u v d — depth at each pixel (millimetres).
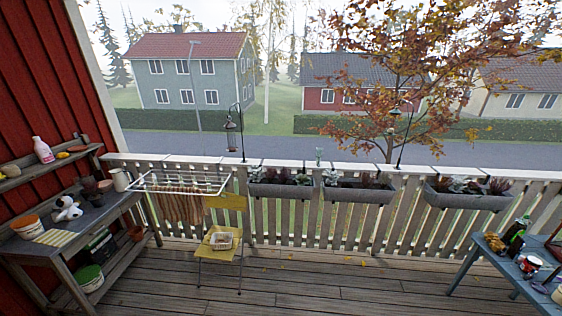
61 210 1565
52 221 1586
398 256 2322
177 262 2251
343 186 1869
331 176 1770
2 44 1388
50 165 1530
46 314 1675
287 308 1842
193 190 1742
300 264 2230
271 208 2155
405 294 1945
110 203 1787
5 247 1365
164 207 1829
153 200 2263
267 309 1826
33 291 1558
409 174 1814
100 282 1759
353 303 1872
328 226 2188
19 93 1467
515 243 1435
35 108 1577
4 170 1333
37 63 1560
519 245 1401
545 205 1843
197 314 1797
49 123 1670
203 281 2057
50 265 1360
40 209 1598
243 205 1903
